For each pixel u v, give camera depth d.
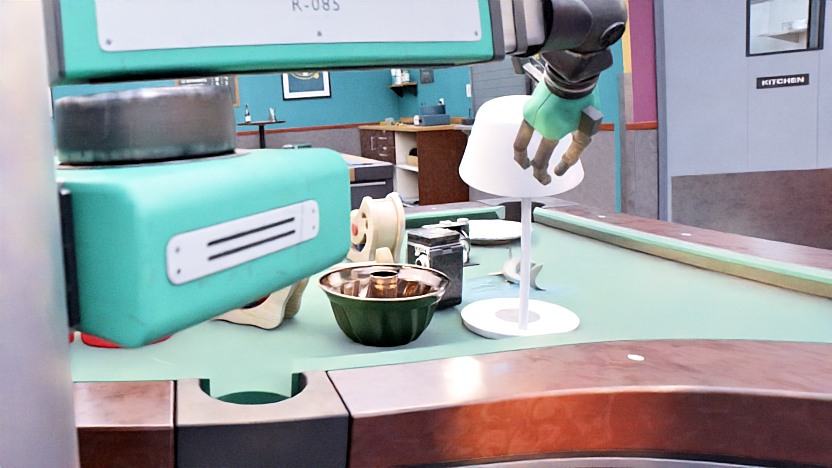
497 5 0.460
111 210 0.318
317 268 0.403
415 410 0.580
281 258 0.371
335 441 0.599
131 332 0.314
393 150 6.104
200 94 0.416
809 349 0.582
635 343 0.623
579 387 0.546
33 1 0.286
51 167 0.297
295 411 0.621
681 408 0.520
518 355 0.648
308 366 0.741
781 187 2.969
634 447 0.532
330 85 7.388
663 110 3.026
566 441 0.546
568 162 0.667
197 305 0.325
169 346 0.994
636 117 3.071
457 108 5.517
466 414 0.567
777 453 0.508
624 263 1.045
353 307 0.854
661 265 1.006
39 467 0.278
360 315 0.856
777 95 2.942
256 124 6.898
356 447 0.594
